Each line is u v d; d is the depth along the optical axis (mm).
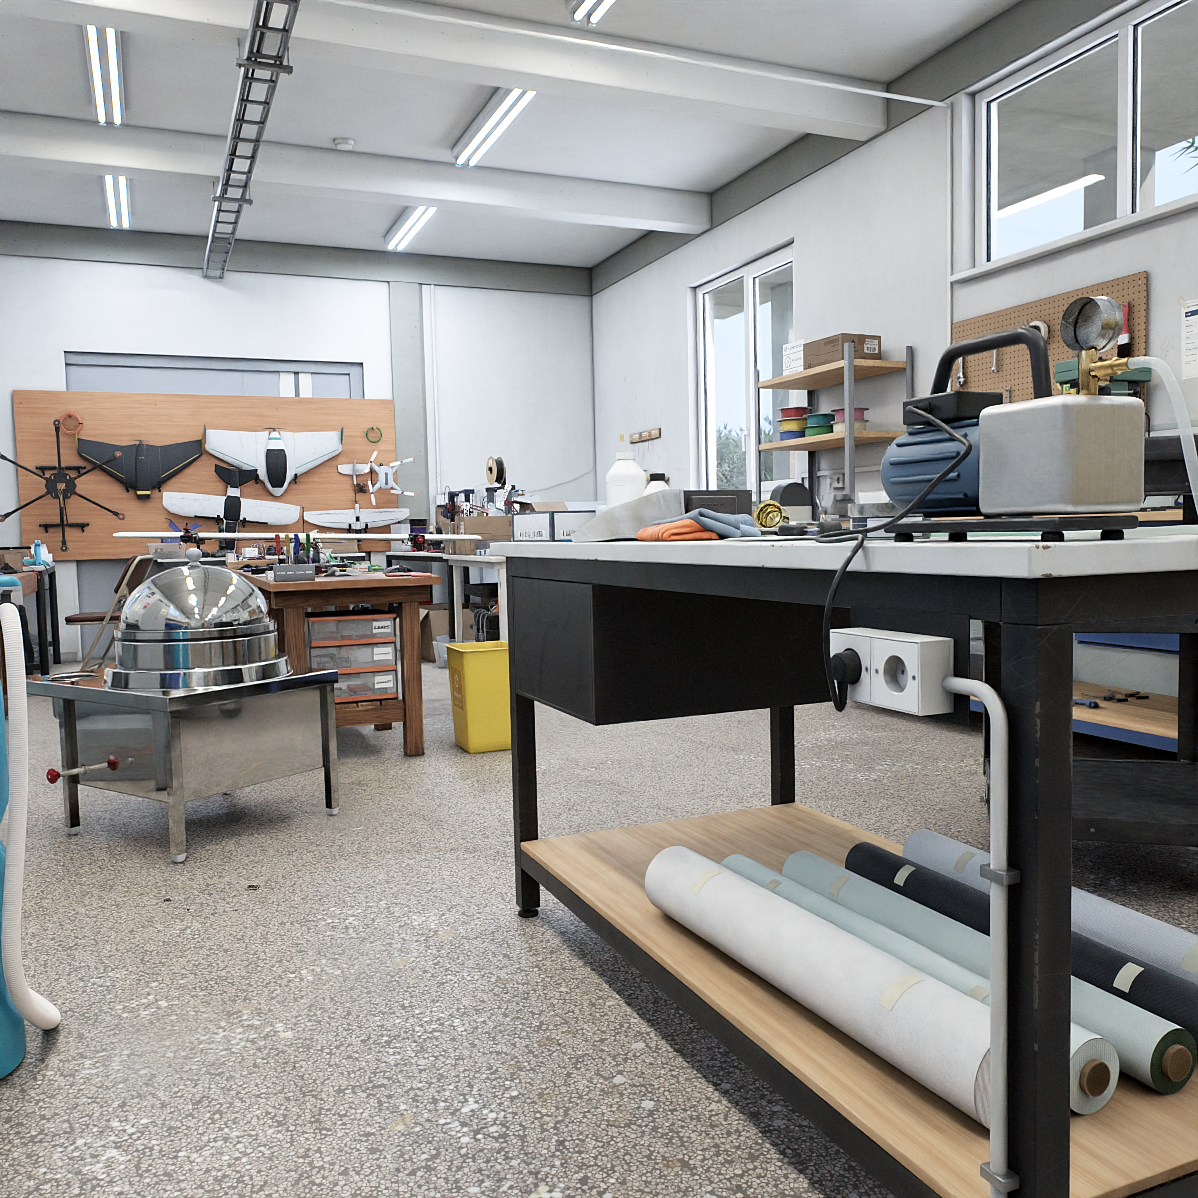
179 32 4328
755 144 6386
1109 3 4278
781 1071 1401
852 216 5893
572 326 9278
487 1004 1971
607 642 1943
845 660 1124
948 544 1019
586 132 6129
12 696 1690
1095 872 2624
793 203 6414
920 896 1837
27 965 2206
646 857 2253
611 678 1950
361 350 8573
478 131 5929
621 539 2006
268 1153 1510
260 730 3109
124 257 7830
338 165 6315
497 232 8123
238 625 3084
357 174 6361
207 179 6099
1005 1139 1012
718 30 4911
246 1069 1751
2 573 5582
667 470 8140
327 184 6296
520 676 2329
